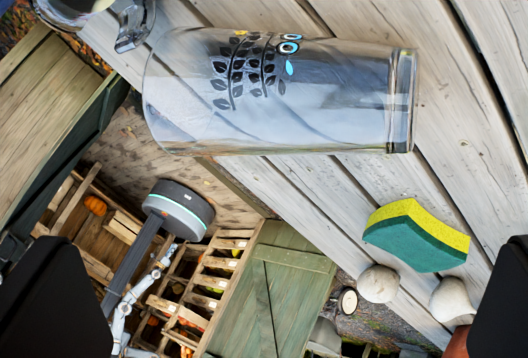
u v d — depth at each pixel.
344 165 0.338
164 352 3.323
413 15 0.195
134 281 3.890
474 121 0.235
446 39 0.198
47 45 1.806
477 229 0.331
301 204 0.433
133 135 2.475
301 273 2.222
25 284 0.052
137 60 0.334
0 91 1.619
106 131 2.635
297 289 2.163
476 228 0.331
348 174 0.353
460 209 0.318
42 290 0.054
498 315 0.062
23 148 1.684
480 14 0.176
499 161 0.253
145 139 2.461
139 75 0.353
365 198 0.368
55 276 0.058
